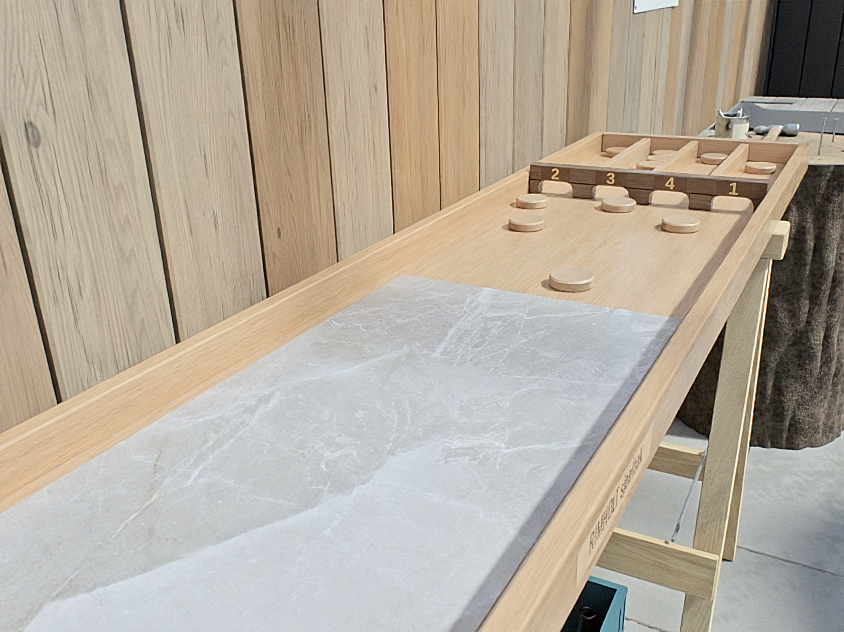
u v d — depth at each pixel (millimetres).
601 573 1554
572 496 479
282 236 881
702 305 752
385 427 634
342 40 919
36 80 599
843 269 1756
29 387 635
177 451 611
